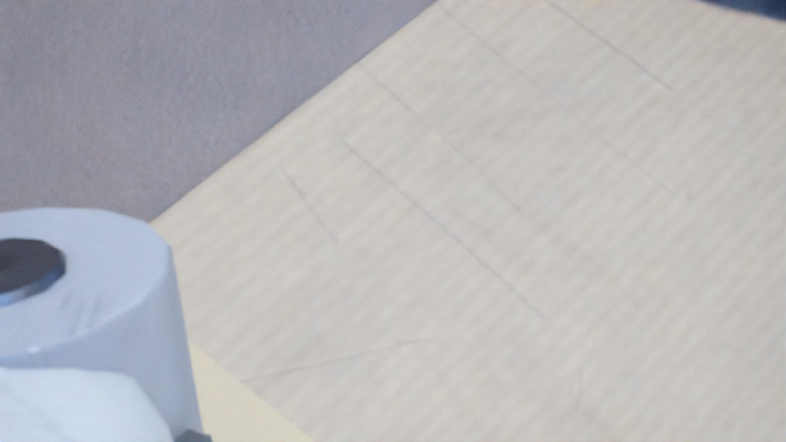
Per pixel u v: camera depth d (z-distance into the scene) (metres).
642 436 0.728
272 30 0.740
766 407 0.753
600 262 0.780
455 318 0.742
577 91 0.841
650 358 0.754
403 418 0.706
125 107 0.677
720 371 0.759
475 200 0.784
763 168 0.840
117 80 0.664
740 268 0.797
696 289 0.784
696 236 0.803
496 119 0.817
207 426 0.682
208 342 0.706
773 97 0.871
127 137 0.688
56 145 0.652
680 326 0.769
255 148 0.772
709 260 0.796
